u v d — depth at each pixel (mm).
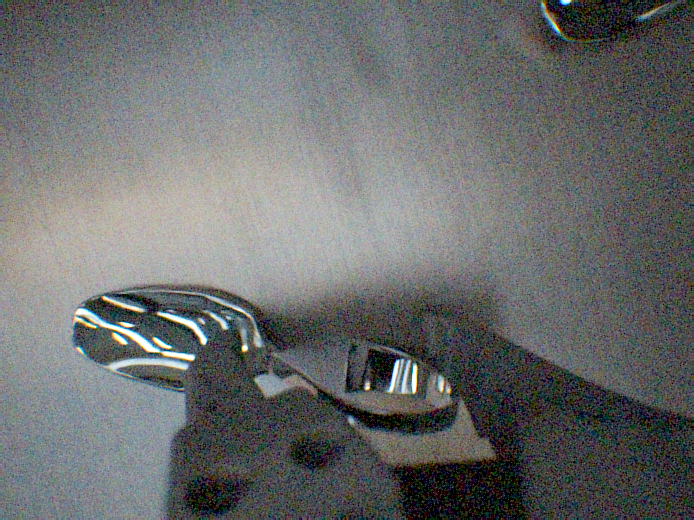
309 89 125
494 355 83
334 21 124
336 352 130
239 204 128
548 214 126
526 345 128
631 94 123
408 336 129
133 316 126
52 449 134
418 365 122
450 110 125
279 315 129
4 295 131
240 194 128
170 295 124
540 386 71
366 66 124
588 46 123
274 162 127
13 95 127
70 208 129
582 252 126
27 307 131
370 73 125
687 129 123
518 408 67
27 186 129
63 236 130
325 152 126
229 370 84
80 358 132
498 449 77
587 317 127
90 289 130
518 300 127
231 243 129
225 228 128
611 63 123
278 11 124
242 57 125
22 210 129
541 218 126
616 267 126
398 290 128
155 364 127
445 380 113
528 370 76
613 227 125
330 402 94
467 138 125
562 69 123
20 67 127
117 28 125
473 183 126
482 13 123
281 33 124
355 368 126
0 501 135
